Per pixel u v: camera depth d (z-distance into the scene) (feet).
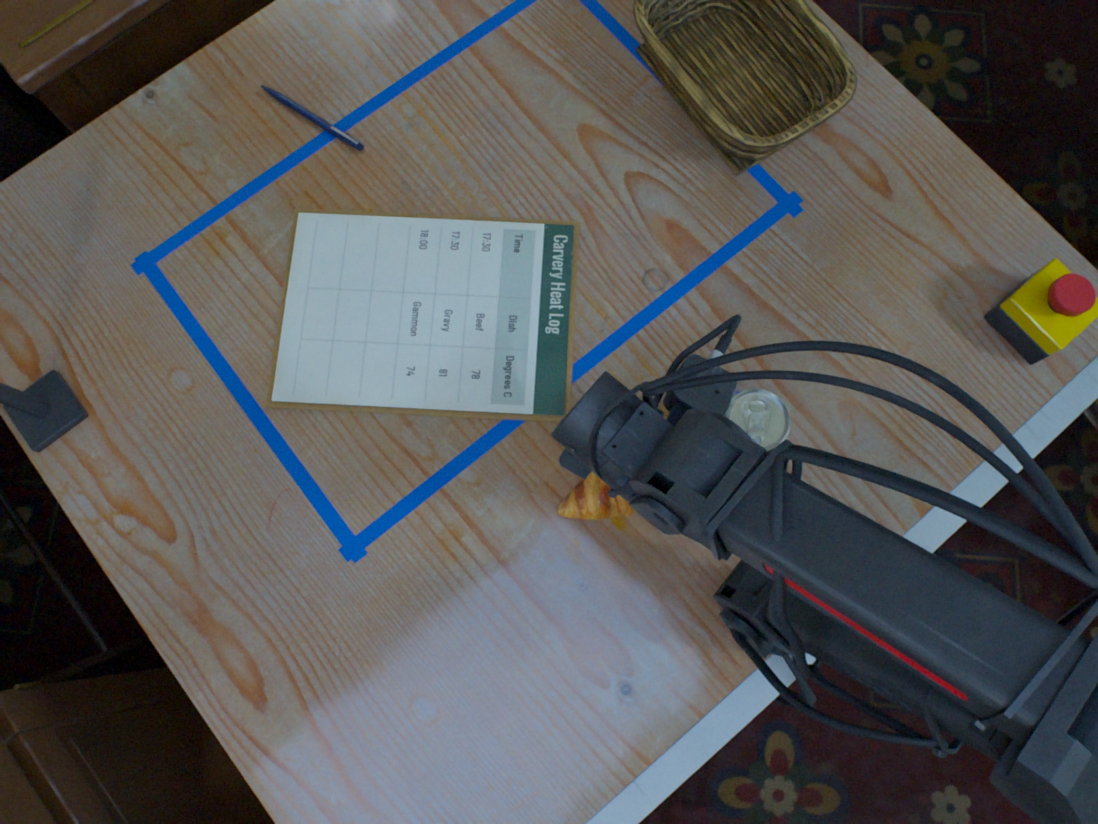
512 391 2.614
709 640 2.444
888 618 1.327
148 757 3.397
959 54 6.069
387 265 2.720
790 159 2.837
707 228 2.773
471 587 2.481
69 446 2.587
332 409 2.606
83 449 2.584
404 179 2.817
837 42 2.670
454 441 2.592
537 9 2.988
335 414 2.613
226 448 2.586
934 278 2.729
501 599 2.473
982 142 5.886
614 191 2.806
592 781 2.347
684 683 2.413
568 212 2.787
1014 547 5.175
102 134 2.861
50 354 2.662
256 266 2.738
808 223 2.778
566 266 2.720
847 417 2.612
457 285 2.703
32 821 2.560
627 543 2.514
